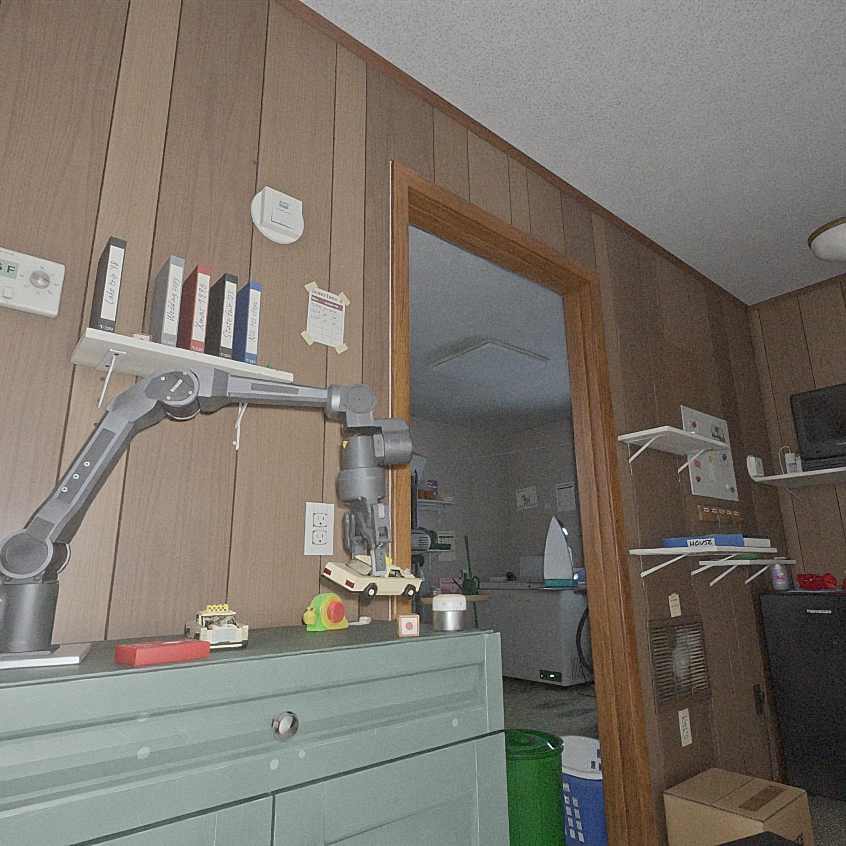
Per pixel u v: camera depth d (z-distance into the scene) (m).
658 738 1.907
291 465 1.240
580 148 2.053
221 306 1.091
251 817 0.677
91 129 1.111
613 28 1.600
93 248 1.069
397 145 1.673
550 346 3.862
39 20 1.090
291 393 0.888
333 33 1.584
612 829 1.824
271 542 1.175
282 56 1.460
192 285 1.080
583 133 1.983
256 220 1.299
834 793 2.271
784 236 2.621
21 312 0.972
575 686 4.761
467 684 0.930
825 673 2.352
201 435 1.127
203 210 1.229
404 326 1.528
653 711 1.920
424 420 5.601
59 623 0.918
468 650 0.945
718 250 2.728
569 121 1.929
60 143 1.069
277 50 1.453
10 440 0.926
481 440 6.071
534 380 4.547
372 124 1.623
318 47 1.548
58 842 0.560
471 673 0.946
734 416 2.893
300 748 0.732
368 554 1.321
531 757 1.772
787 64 1.724
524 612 5.032
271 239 1.323
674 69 1.735
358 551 0.918
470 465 5.886
